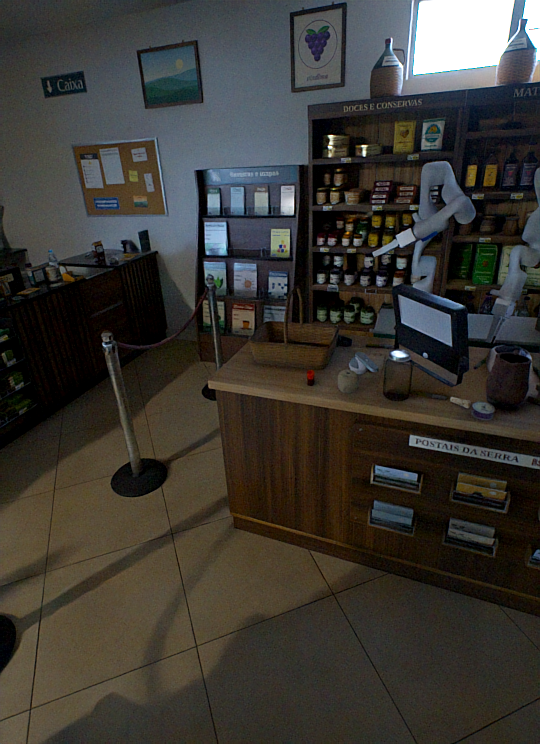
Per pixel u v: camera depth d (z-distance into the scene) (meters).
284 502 1.989
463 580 1.795
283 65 3.100
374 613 1.781
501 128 2.583
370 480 1.707
